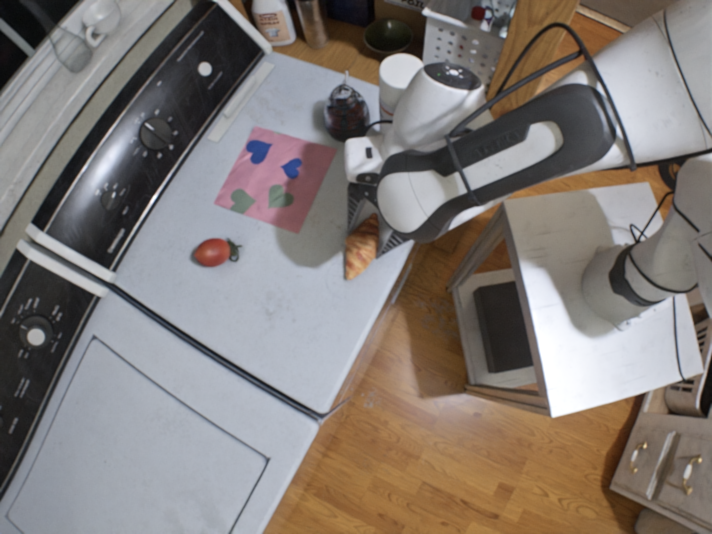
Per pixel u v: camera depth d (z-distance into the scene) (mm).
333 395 677
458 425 1478
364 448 1474
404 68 537
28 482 638
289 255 755
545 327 735
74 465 648
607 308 701
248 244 767
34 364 656
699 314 1395
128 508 622
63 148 785
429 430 1480
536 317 742
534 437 1442
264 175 808
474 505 1381
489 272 1509
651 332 715
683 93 201
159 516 617
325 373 688
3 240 719
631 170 283
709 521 779
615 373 698
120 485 636
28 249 626
